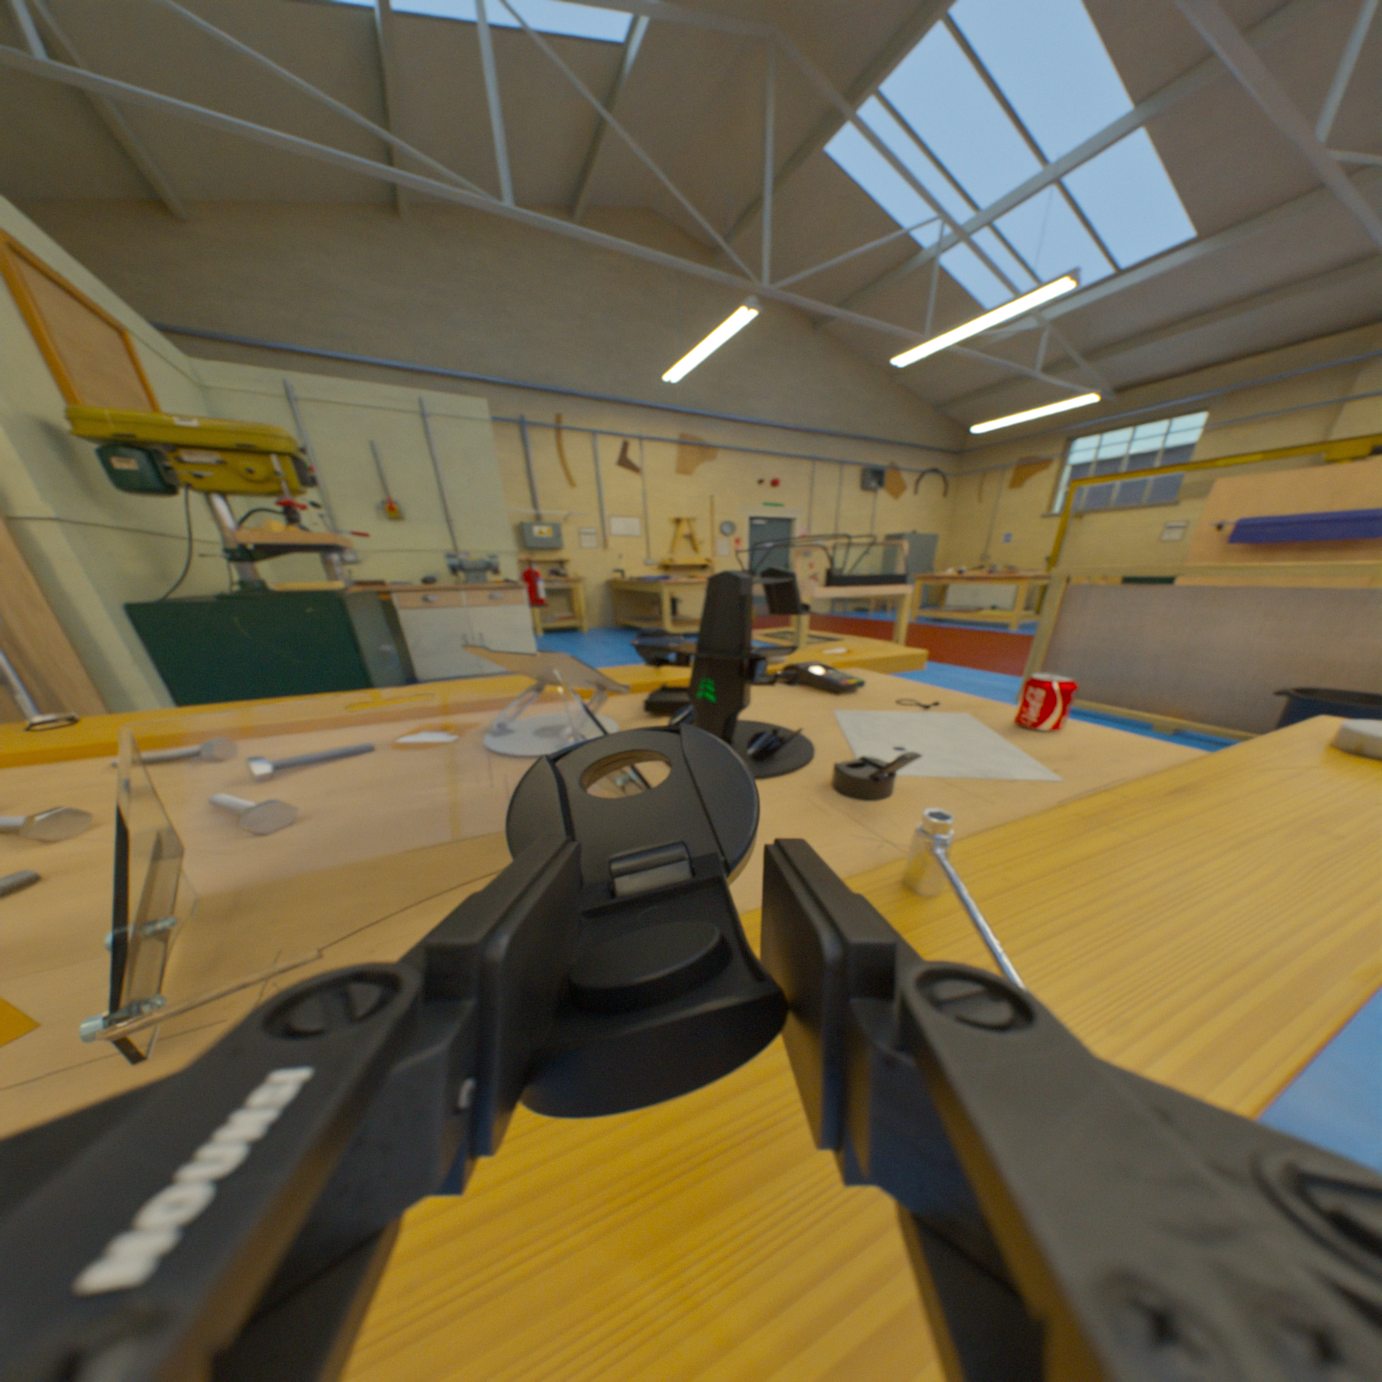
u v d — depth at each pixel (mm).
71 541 1325
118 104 2956
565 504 5775
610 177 4549
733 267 5687
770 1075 211
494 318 4832
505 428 5213
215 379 2498
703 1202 169
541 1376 133
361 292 4331
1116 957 272
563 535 5893
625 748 140
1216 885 332
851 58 3501
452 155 3891
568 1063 55
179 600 1585
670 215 5158
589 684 734
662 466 6148
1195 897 320
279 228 3976
